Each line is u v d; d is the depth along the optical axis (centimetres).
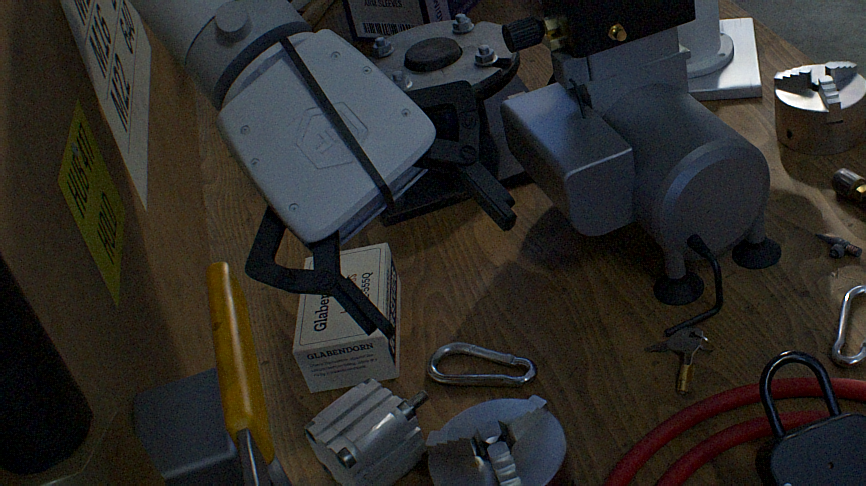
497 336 86.2
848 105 102.3
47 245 37.5
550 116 89.7
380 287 85.2
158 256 60.1
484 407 71.8
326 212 53.0
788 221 96.2
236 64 54.1
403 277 94.0
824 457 61.9
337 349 79.7
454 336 86.6
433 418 78.6
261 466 26.1
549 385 80.8
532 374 80.8
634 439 75.3
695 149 82.9
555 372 82.0
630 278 91.2
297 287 53.5
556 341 85.1
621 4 87.0
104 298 43.9
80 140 48.4
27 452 19.3
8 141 36.3
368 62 56.1
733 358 81.6
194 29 53.6
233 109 53.7
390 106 55.4
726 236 88.1
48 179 40.6
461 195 103.2
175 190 75.0
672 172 82.6
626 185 85.6
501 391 80.6
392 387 81.8
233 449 39.3
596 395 79.5
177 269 65.2
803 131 104.0
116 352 42.8
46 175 40.5
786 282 88.9
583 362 82.7
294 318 90.1
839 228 94.6
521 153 91.4
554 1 87.1
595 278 91.7
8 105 37.6
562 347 84.4
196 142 97.1
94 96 55.3
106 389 39.1
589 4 85.4
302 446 76.7
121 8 73.4
